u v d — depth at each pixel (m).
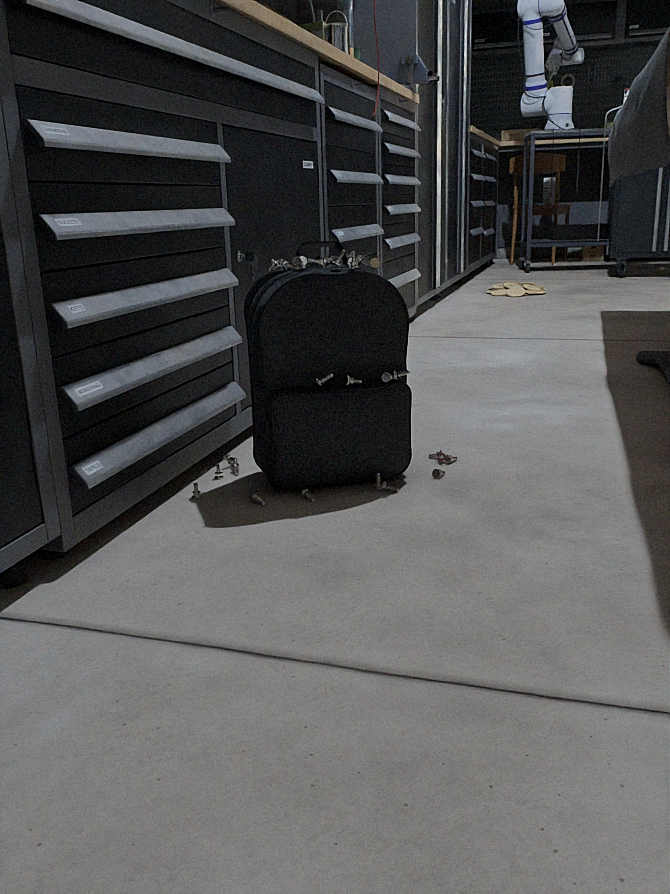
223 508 1.456
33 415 1.127
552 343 2.976
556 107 5.500
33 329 1.117
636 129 1.672
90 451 1.267
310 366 1.472
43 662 0.977
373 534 1.321
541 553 1.230
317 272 1.456
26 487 1.124
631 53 6.373
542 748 0.796
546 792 0.737
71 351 1.209
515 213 6.420
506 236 7.112
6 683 0.936
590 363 2.602
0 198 1.039
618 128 2.176
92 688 0.920
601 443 1.763
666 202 4.979
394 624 1.038
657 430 1.846
